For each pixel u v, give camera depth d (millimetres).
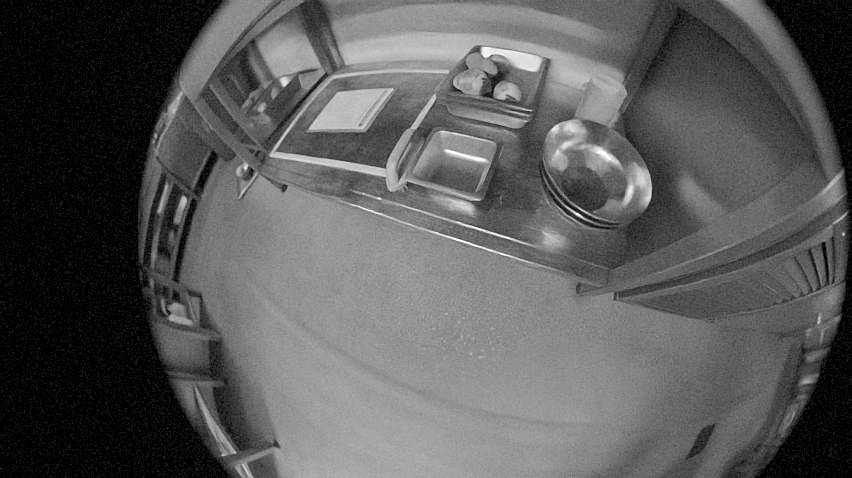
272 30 378
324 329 551
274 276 587
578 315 610
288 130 577
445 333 582
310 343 527
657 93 433
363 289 607
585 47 518
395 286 617
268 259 606
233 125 640
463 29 567
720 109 199
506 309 611
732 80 147
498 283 635
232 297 518
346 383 500
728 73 151
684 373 528
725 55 139
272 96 584
